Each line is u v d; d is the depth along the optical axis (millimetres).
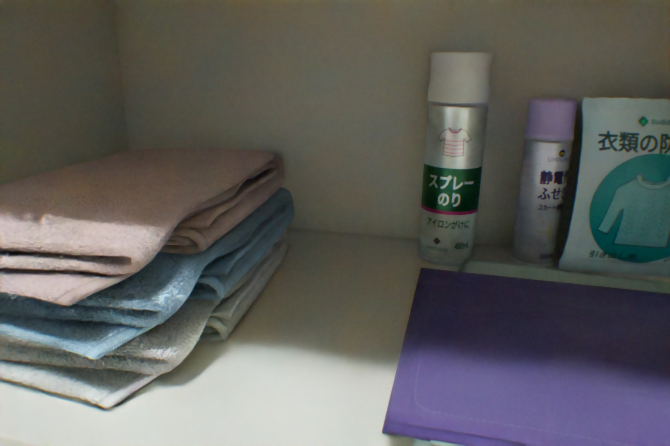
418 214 682
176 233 392
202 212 416
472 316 424
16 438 318
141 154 574
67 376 364
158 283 355
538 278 506
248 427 331
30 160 578
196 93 704
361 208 697
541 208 575
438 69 551
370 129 665
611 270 584
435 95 558
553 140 552
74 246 338
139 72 713
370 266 594
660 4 558
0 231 356
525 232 591
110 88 701
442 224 587
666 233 547
